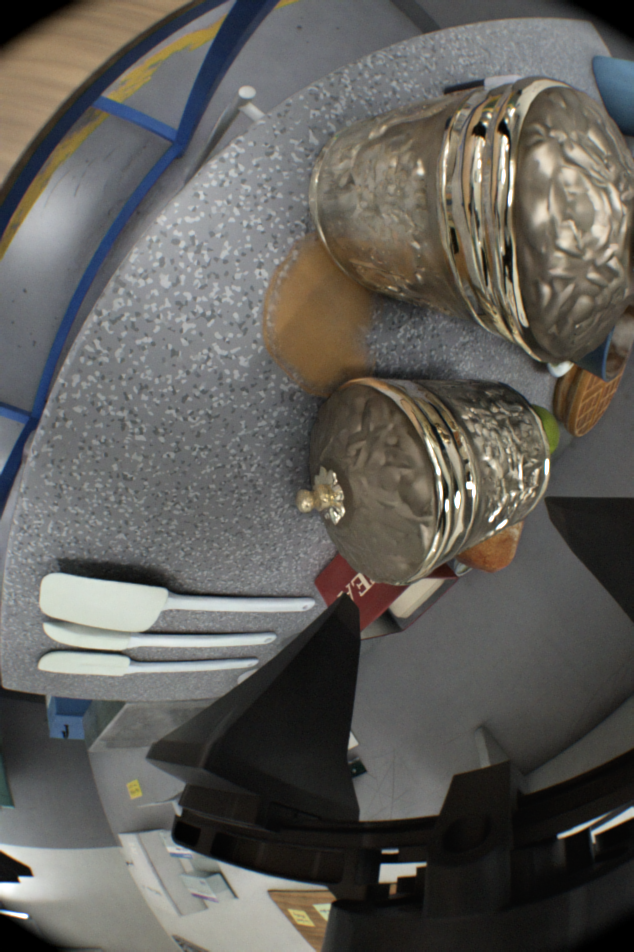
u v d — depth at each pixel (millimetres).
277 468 204
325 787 63
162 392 141
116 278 101
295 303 145
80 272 623
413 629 556
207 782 51
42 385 645
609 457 419
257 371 159
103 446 141
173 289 115
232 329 140
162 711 756
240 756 52
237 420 171
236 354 148
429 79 77
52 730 714
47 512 141
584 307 65
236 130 547
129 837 643
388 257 101
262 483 206
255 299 135
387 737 495
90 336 109
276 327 148
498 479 140
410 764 444
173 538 197
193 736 55
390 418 128
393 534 134
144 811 853
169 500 179
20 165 63
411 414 125
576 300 63
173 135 424
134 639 225
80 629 192
